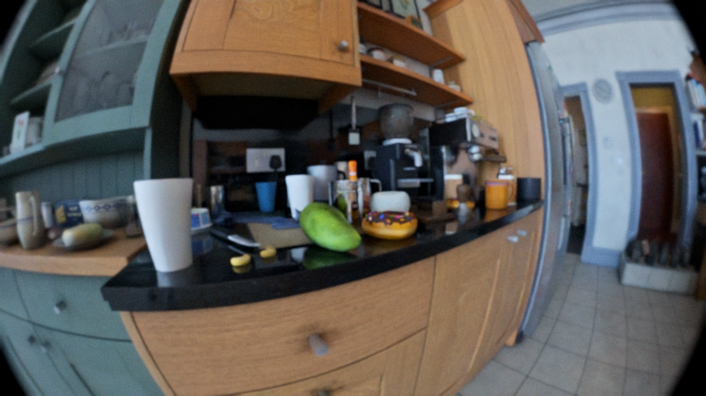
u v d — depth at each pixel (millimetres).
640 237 1051
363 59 724
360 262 276
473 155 842
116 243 282
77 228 209
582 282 1193
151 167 393
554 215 768
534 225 758
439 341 434
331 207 354
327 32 539
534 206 667
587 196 2703
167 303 169
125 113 318
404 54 1103
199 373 191
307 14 510
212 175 698
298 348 264
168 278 184
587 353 498
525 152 864
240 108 727
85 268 174
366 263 281
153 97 359
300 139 852
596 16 715
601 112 1198
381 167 837
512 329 816
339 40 560
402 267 345
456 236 377
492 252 519
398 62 903
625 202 1039
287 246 326
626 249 978
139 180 559
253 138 763
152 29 307
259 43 453
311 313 272
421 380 426
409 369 392
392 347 354
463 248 434
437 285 398
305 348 269
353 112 827
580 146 3004
